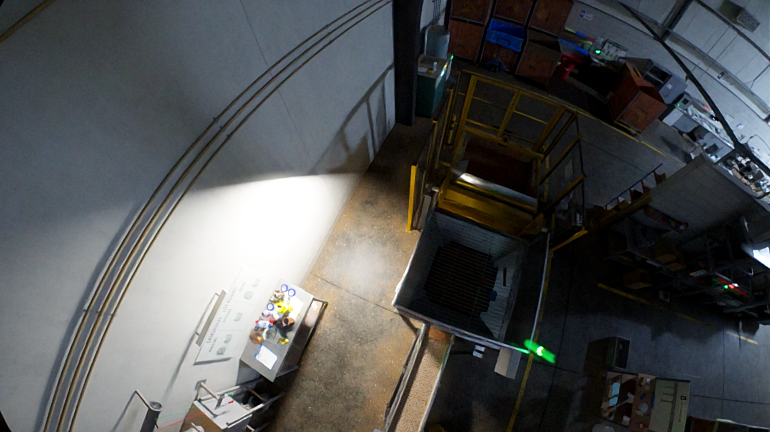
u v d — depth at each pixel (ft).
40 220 1.629
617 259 12.586
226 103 4.917
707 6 9.830
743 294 8.453
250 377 9.483
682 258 10.159
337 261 13.576
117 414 2.929
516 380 10.369
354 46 9.217
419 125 18.714
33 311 1.473
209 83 4.234
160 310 4.431
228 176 5.842
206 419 5.411
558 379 10.170
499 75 22.815
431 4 15.693
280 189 8.396
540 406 9.570
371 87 12.427
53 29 1.085
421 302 9.136
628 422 7.233
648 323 11.011
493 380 10.458
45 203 1.686
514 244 10.419
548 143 18.147
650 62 18.440
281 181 8.297
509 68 22.521
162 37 2.784
